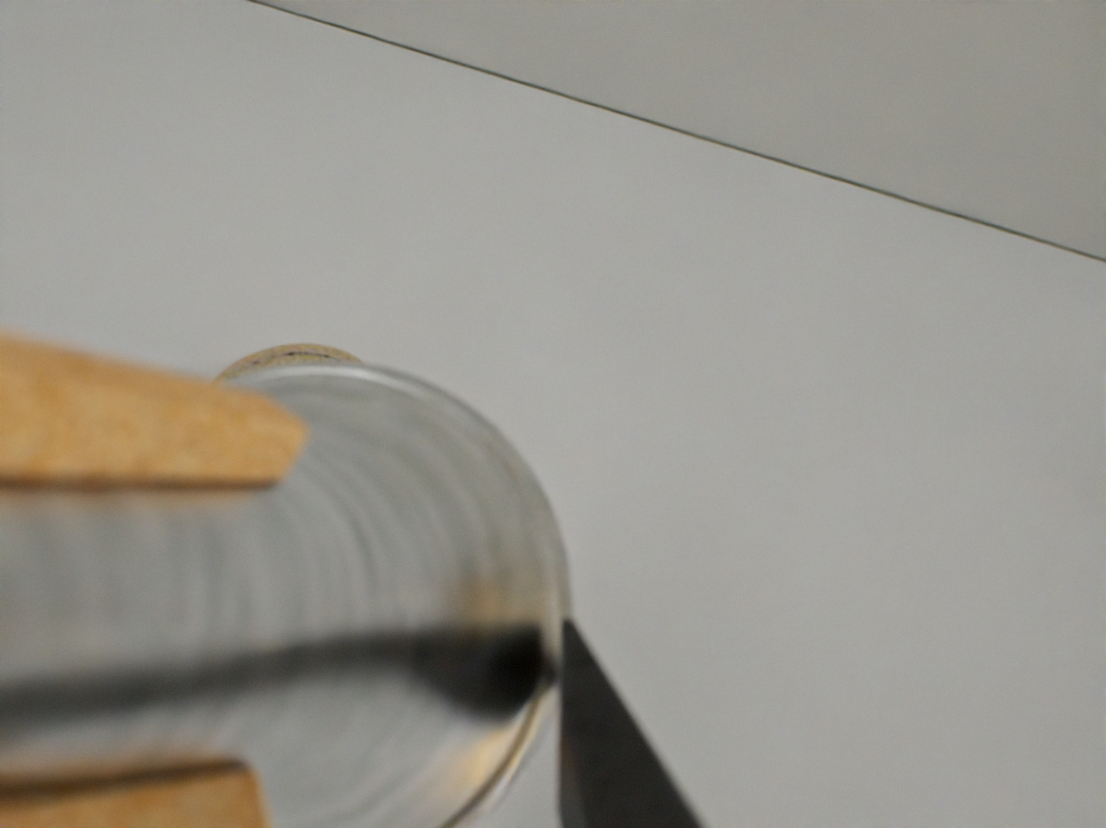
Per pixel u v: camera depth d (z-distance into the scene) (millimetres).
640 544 262
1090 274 345
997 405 301
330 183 365
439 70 423
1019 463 285
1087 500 277
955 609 252
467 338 312
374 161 376
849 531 267
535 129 395
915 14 318
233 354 304
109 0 455
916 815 216
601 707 89
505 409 292
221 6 455
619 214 359
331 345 308
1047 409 300
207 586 54
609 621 246
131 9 450
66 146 375
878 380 306
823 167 378
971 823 215
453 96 409
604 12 373
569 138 391
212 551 55
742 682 236
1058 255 352
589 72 398
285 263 334
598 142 390
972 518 271
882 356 313
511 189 367
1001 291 337
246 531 61
